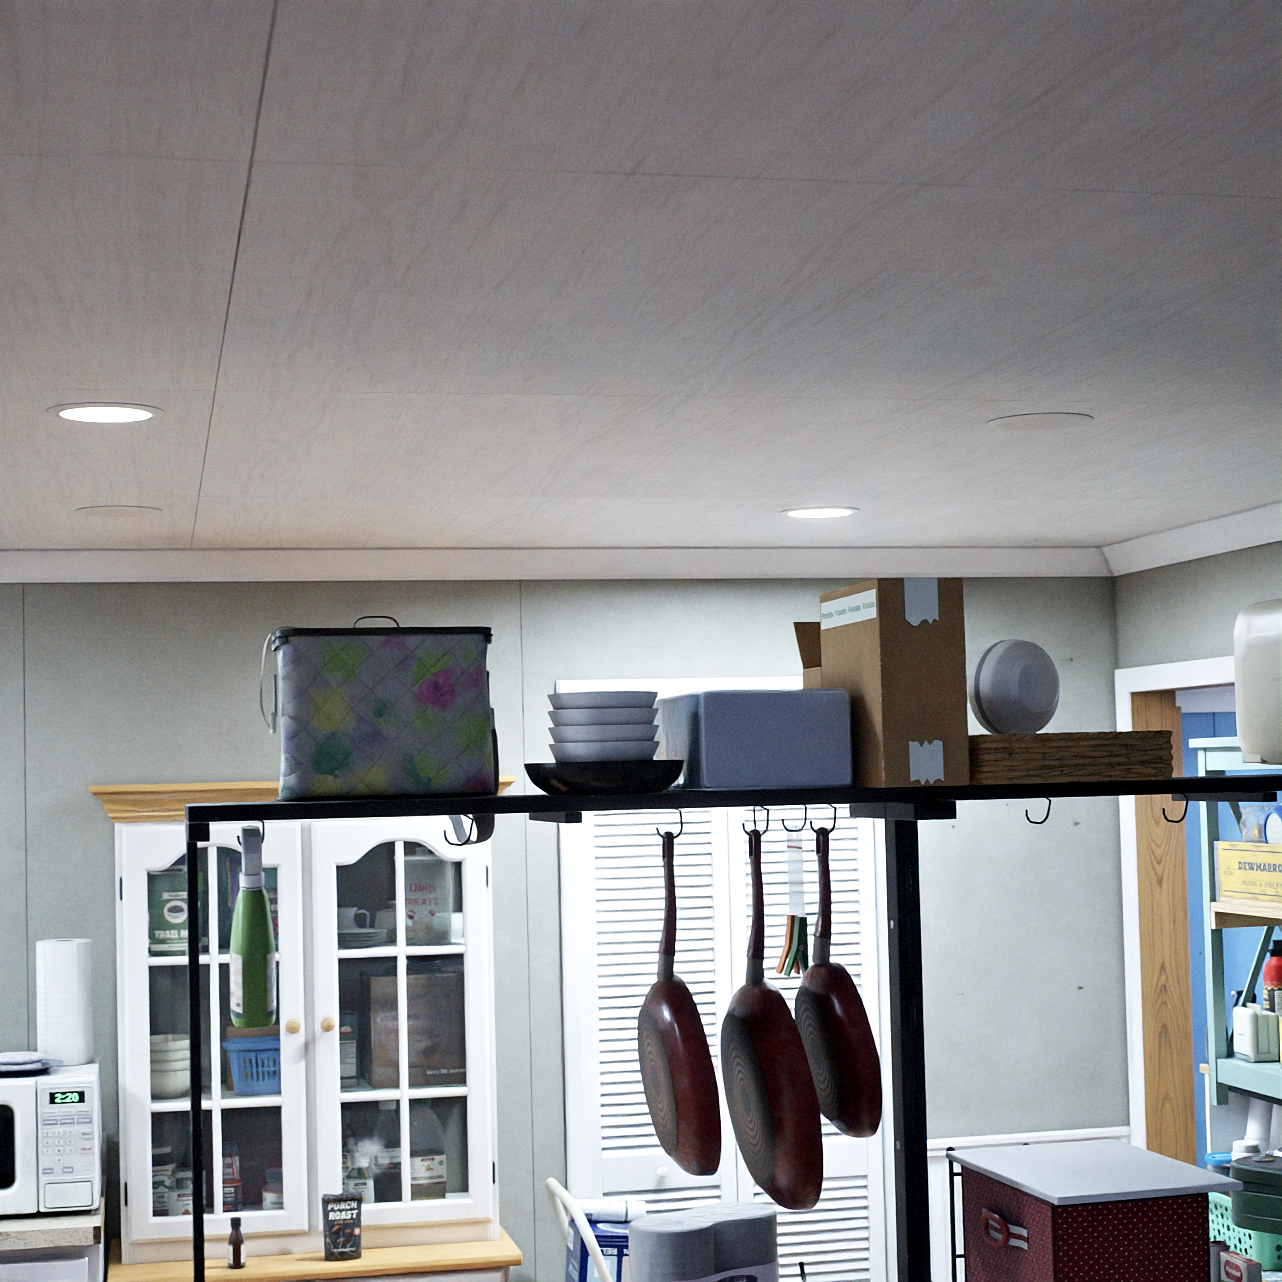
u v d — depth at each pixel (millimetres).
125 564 5380
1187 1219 2898
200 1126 2985
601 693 3016
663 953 3089
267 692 5469
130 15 1634
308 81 1802
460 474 4187
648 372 3164
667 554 5653
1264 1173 3473
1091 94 1888
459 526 5059
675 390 3320
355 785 3047
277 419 3493
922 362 3137
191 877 3002
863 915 5871
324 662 3051
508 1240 5189
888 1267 5824
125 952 5039
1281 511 4972
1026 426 3725
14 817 5323
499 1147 5524
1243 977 6034
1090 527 5415
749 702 3064
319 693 3046
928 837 5812
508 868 5571
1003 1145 5789
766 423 3659
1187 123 1981
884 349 3032
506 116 1913
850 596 3136
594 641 5653
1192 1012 5996
